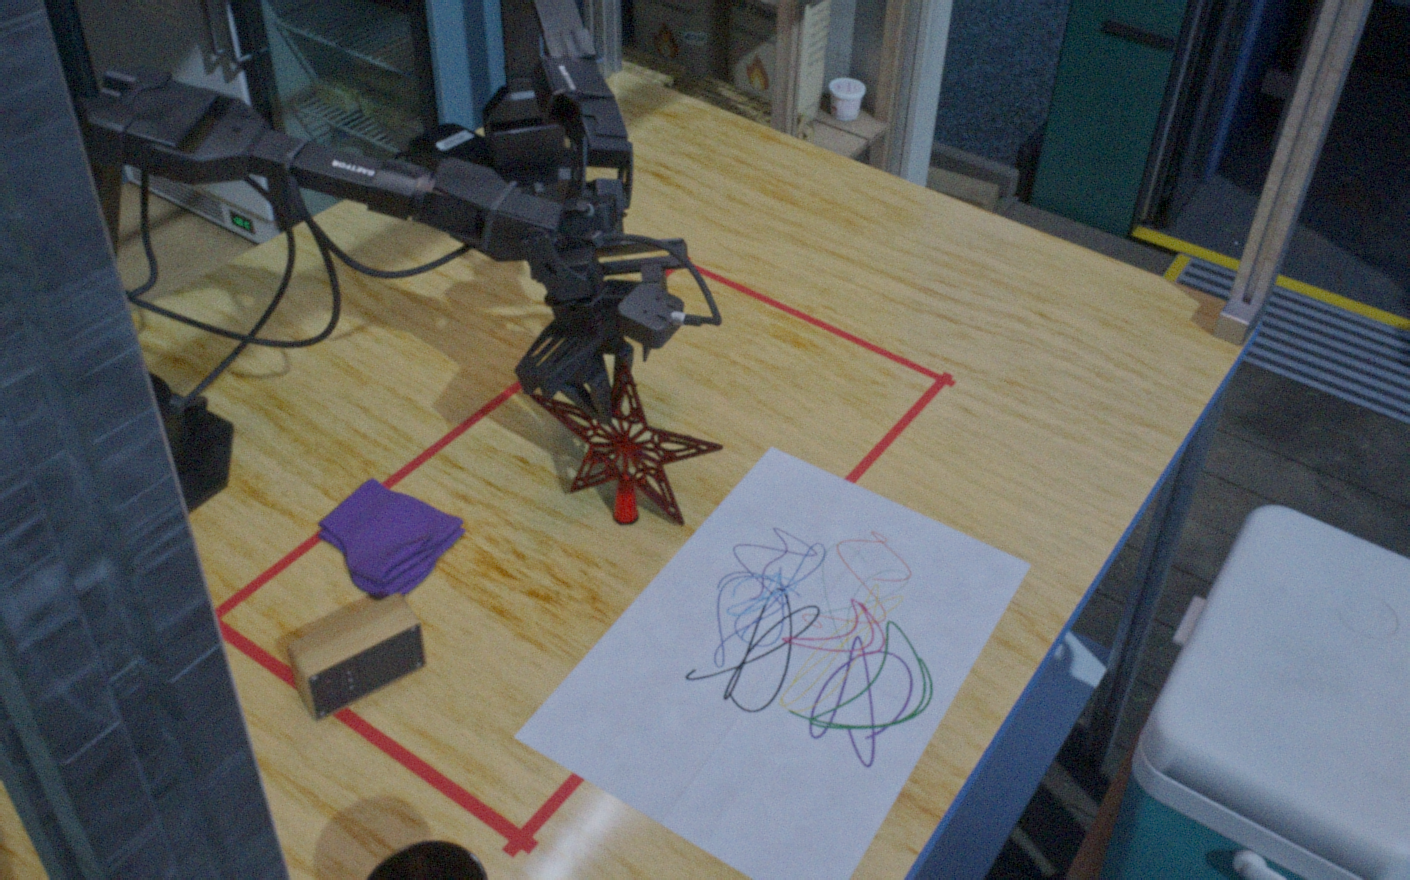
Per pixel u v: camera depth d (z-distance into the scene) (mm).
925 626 1255
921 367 1559
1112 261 1759
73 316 234
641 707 1167
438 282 1639
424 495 1353
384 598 1233
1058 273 1730
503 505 1348
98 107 1077
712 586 1278
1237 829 1235
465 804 1086
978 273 1720
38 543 245
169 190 3286
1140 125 3307
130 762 286
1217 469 2778
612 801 1095
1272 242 1583
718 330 1593
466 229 1151
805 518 1355
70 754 271
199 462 1361
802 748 1143
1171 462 1473
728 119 2006
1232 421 2902
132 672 290
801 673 1204
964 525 1361
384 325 1566
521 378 1172
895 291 1678
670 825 1081
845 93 2648
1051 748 1947
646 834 1074
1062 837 2092
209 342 1525
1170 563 1927
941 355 1580
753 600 1267
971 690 1201
